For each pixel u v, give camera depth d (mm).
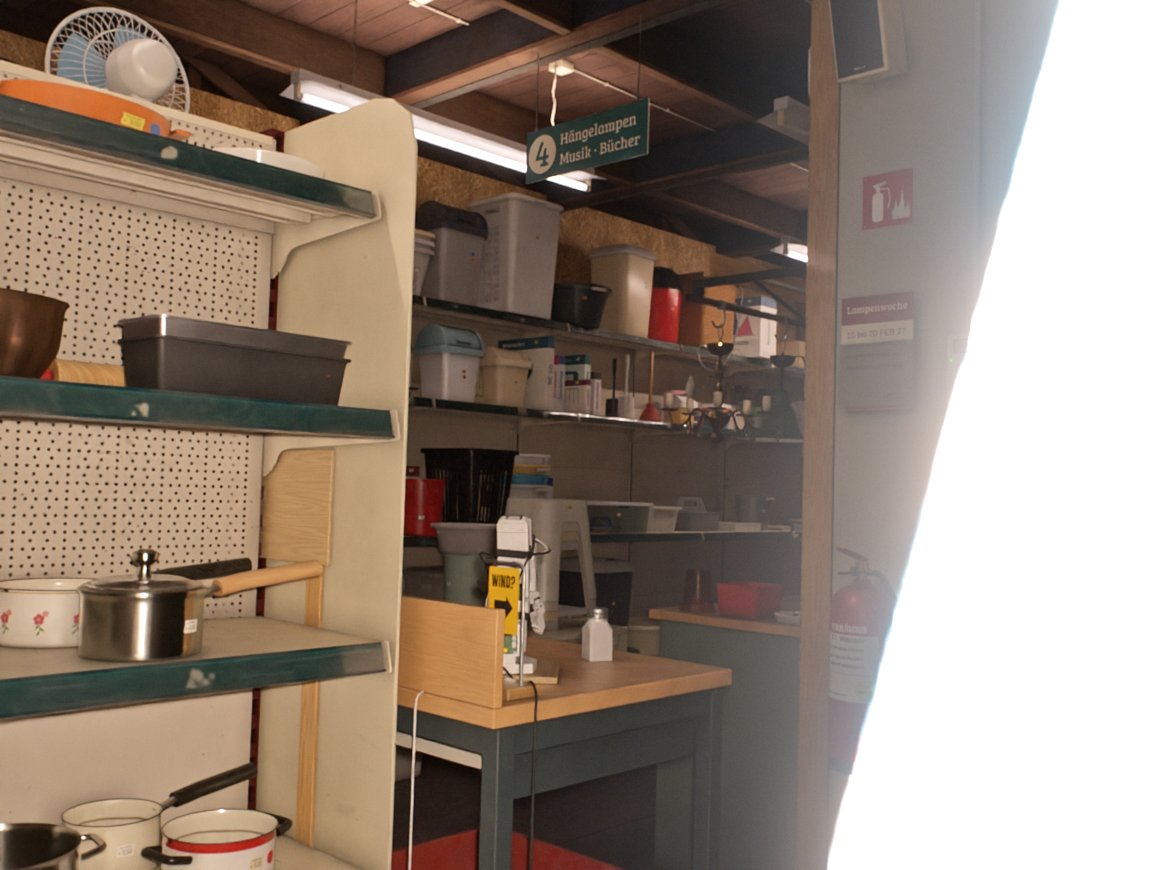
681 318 7013
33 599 1483
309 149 1902
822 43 3119
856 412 2978
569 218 6724
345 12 4436
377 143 1764
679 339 7024
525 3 3900
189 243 1829
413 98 4804
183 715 1809
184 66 5005
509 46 4316
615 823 3875
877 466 2926
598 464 6752
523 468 5595
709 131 5763
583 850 3575
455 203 6063
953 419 2788
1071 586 66
